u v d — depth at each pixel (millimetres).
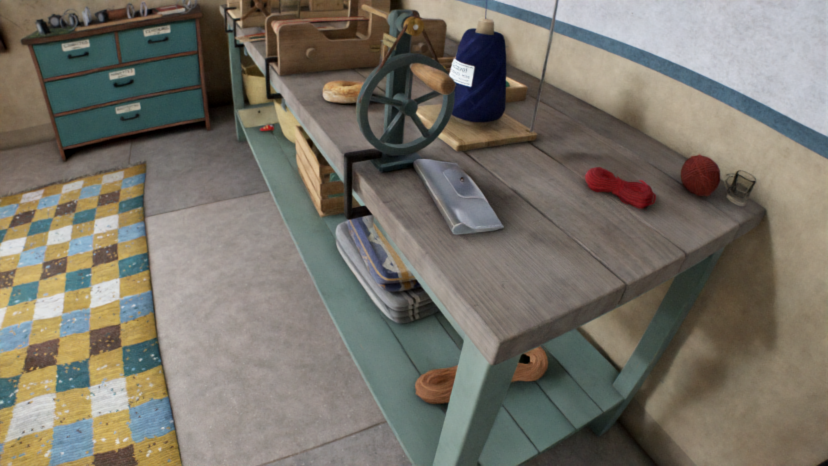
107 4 2146
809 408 674
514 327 431
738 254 790
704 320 891
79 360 1139
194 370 1210
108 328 1265
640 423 1111
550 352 1150
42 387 1033
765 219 721
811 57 576
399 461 1064
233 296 1480
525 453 902
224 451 1018
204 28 2560
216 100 2876
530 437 936
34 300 1295
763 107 676
